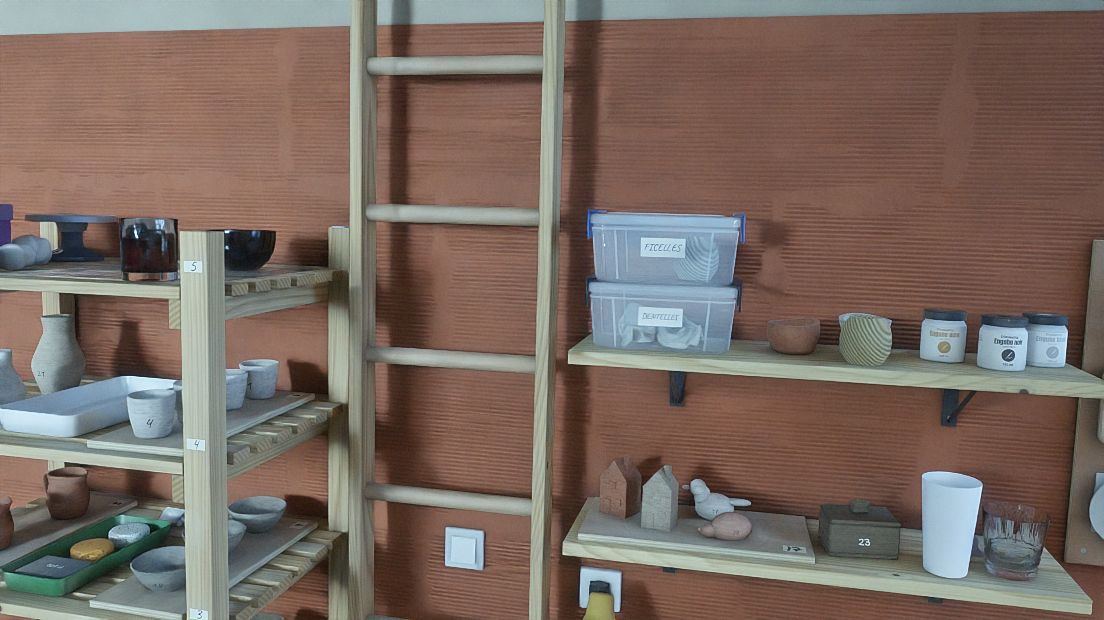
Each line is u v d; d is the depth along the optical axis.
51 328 1.655
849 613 1.560
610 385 1.620
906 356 1.414
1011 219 1.441
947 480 1.366
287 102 1.713
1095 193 1.409
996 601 1.274
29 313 1.896
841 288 1.512
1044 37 1.405
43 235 1.811
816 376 1.301
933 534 1.316
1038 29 1.406
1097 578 1.463
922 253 1.477
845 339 1.322
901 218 1.479
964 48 1.433
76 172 1.836
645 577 1.638
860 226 1.495
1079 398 1.435
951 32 1.435
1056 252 1.431
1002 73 1.424
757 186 1.528
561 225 1.613
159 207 1.799
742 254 1.544
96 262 1.666
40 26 1.826
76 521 1.682
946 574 1.311
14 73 1.849
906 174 1.471
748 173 1.529
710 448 1.589
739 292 1.378
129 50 1.781
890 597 1.542
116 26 1.785
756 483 1.576
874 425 1.521
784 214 1.522
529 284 1.637
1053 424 1.456
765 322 1.546
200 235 1.219
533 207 1.621
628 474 1.508
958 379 1.257
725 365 1.330
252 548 1.575
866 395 1.519
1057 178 1.420
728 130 1.530
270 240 1.532
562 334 1.632
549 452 1.551
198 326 1.233
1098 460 1.432
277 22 1.705
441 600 1.738
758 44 1.505
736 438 1.577
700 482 1.498
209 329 1.235
